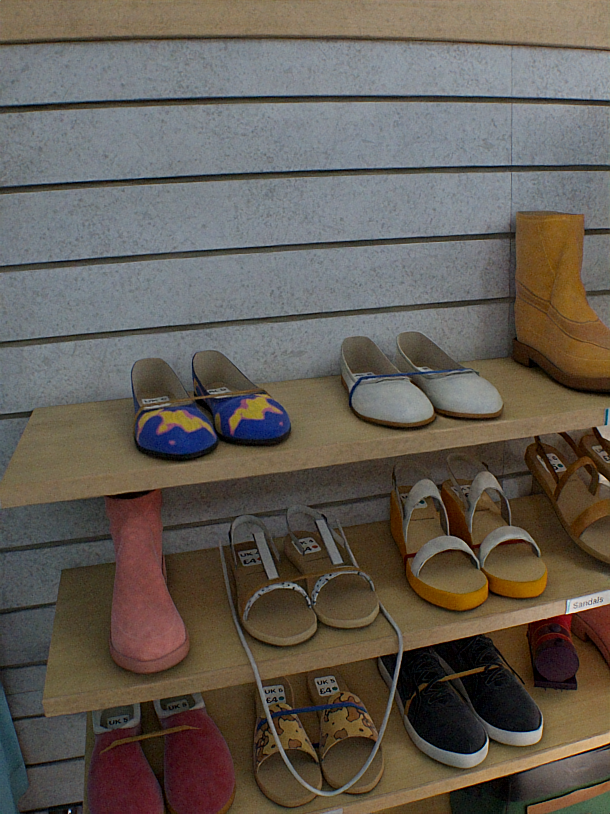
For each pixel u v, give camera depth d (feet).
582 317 2.853
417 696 3.023
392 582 2.875
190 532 3.251
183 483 2.139
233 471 2.168
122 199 2.805
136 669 2.290
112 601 2.594
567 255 2.892
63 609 2.788
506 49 3.027
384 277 3.164
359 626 2.532
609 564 2.789
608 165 3.340
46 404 2.940
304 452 2.210
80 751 3.416
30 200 2.720
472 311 3.315
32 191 2.748
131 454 2.248
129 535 2.667
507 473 3.602
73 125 2.687
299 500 3.346
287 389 2.994
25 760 3.355
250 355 3.104
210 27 2.678
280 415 2.321
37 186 2.748
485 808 3.249
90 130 2.707
